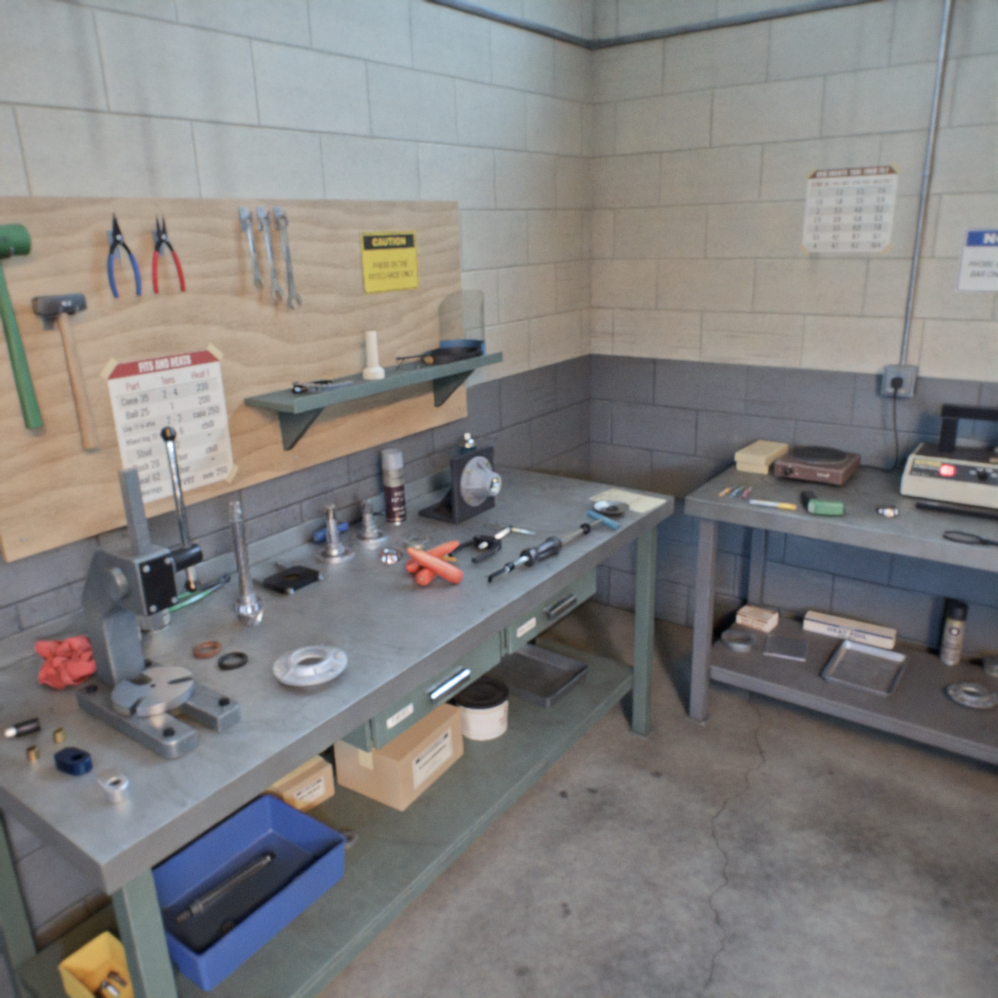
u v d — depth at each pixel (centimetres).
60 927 200.2
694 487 352.6
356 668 170.9
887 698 274.9
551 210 321.8
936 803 257.2
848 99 278.9
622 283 346.7
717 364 331.6
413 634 184.5
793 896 223.7
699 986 198.3
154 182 188.9
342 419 246.4
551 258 327.3
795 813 254.8
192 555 154.5
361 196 240.7
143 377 192.4
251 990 173.7
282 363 224.8
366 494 262.9
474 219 284.4
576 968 204.1
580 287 348.8
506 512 261.4
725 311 323.8
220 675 169.8
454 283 278.4
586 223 344.4
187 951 170.5
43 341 172.9
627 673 291.4
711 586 286.3
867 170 281.2
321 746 153.5
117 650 157.2
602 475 378.7
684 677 332.8
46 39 165.7
